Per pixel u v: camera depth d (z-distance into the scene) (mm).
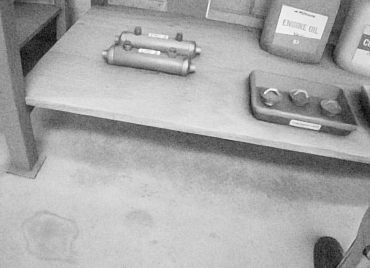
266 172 934
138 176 862
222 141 1006
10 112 695
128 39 901
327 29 955
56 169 838
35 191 777
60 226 718
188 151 955
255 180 906
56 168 840
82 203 774
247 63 965
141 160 905
